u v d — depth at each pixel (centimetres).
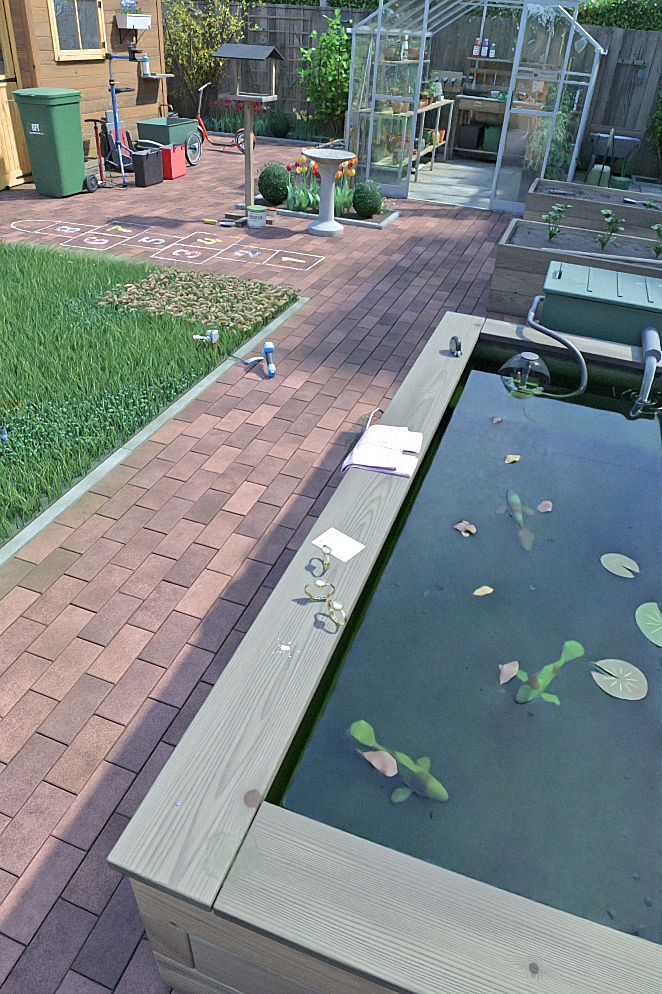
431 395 215.0
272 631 129.2
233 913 87.6
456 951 85.2
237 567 224.9
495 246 579.1
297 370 351.6
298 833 97.1
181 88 1090.0
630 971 83.8
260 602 212.1
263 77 1037.7
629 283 276.6
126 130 787.2
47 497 250.1
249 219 581.3
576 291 262.8
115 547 229.5
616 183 803.1
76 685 181.9
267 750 108.1
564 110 853.8
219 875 91.5
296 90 1032.2
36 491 252.8
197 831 96.4
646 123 899.8
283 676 120.5
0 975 124.8
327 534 154.1
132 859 92.5
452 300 455.8
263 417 308.9
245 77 1039.9
